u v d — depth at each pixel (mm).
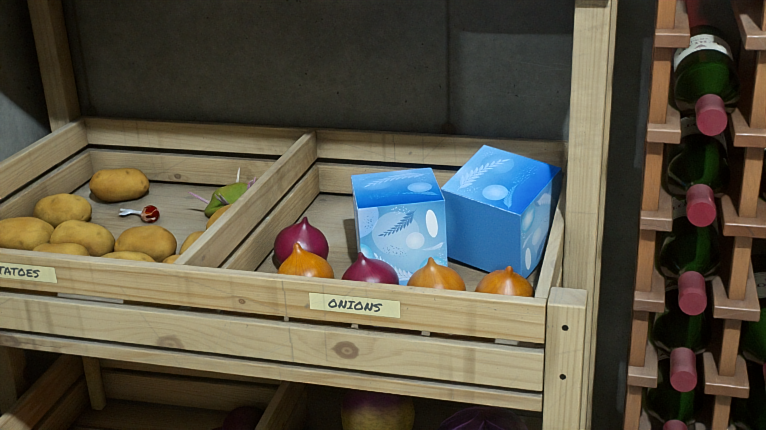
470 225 1221
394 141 1449
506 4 1349
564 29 1343
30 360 1619
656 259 1244
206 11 1473
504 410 1413
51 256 1096
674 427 1205
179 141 1548
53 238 1324
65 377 1561
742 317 1124
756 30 1014
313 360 1054
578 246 1133
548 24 1345
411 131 1465
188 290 1060
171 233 1312
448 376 1017
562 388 984
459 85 1415
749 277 1190
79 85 1586
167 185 1590
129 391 1639
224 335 1073
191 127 1531
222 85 1517
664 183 1198
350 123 1486
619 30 1324
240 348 1074
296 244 1184
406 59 1420
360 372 1055
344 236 1381
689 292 1083
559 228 1115
